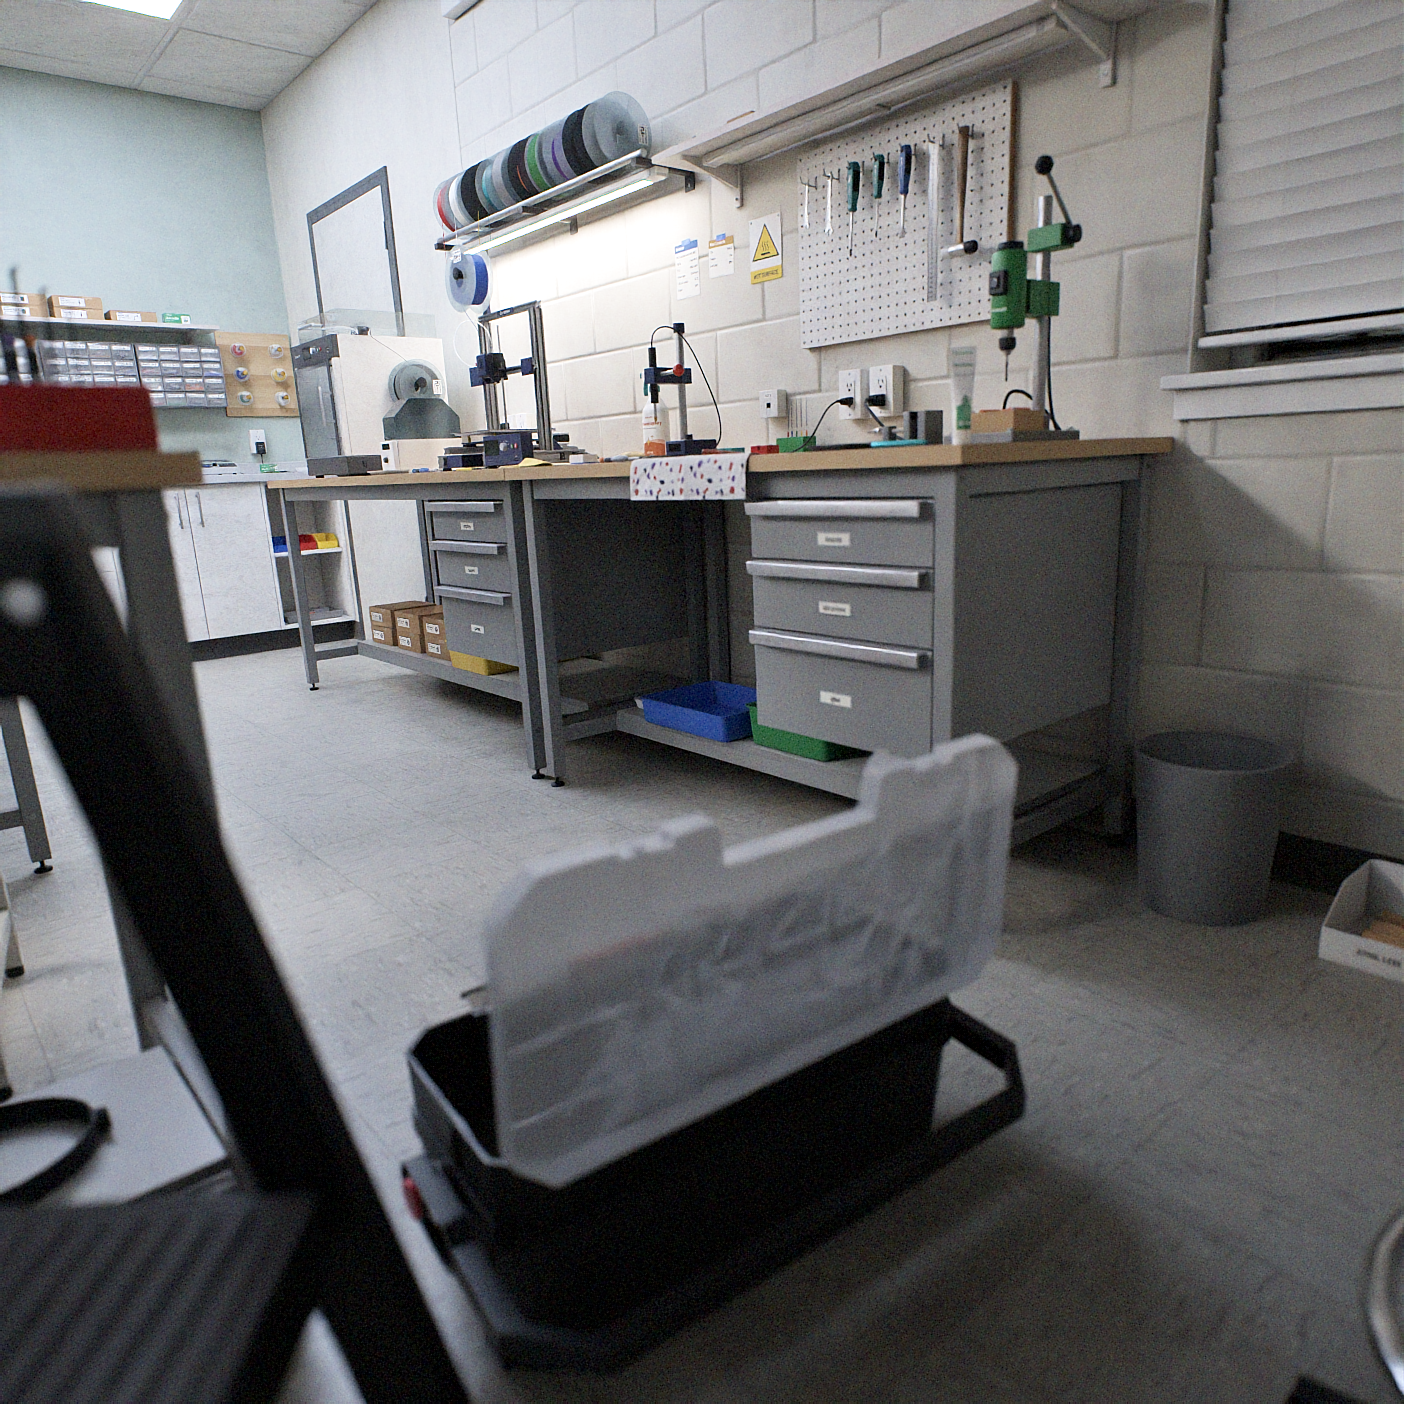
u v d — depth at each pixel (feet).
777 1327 3.278
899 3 7.287
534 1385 3.110
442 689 13.296
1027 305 5.959
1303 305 5.788
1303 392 5.740
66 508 1.537
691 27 8.876
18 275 14.888
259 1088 1.734
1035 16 5.995
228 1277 1.563
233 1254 1.610
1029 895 6.360
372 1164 4.146
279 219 16.869
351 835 7.994
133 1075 3.837
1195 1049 4.671
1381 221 5.443
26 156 14.729
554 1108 2.706
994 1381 3.052
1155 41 6.022
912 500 5.374
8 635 1.525
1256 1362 3.075
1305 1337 3.153
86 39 13.651
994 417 5.967
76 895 7.056
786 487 6.090
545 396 10.056
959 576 5.286
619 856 2.652
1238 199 5.904
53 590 1.509
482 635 9.463
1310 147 5.620
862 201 7.754
